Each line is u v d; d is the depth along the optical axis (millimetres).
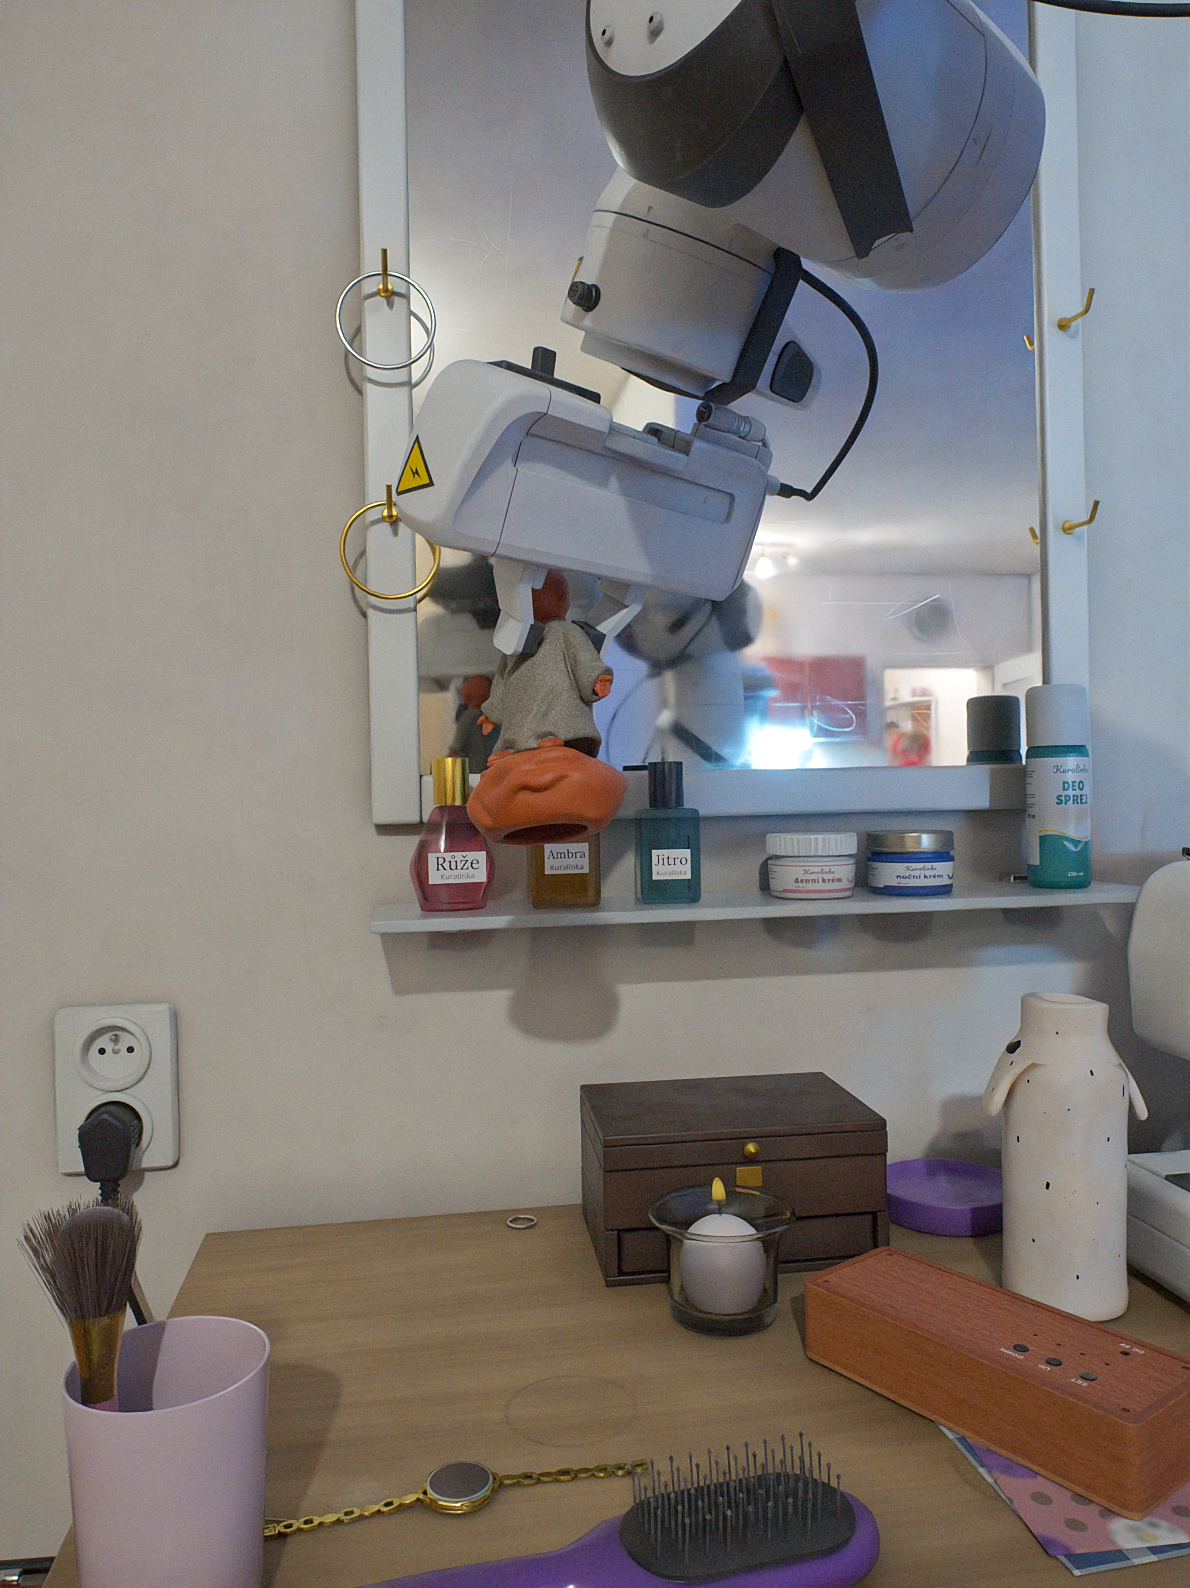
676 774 786
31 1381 786
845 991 882
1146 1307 644
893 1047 889
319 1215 818
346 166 822
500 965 839
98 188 794
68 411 791
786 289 475
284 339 815
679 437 542
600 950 851
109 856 795
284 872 814
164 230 801
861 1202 705
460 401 458
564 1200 847
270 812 813
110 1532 382
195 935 804
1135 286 923
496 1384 576
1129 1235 674
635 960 856
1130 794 922
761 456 583
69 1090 781
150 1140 790
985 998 901
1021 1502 469
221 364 808
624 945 854
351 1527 465
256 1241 768
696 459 535
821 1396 558
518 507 484
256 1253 747
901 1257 621
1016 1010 906
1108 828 919
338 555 821
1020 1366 502
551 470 489
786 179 365
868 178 367
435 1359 602
